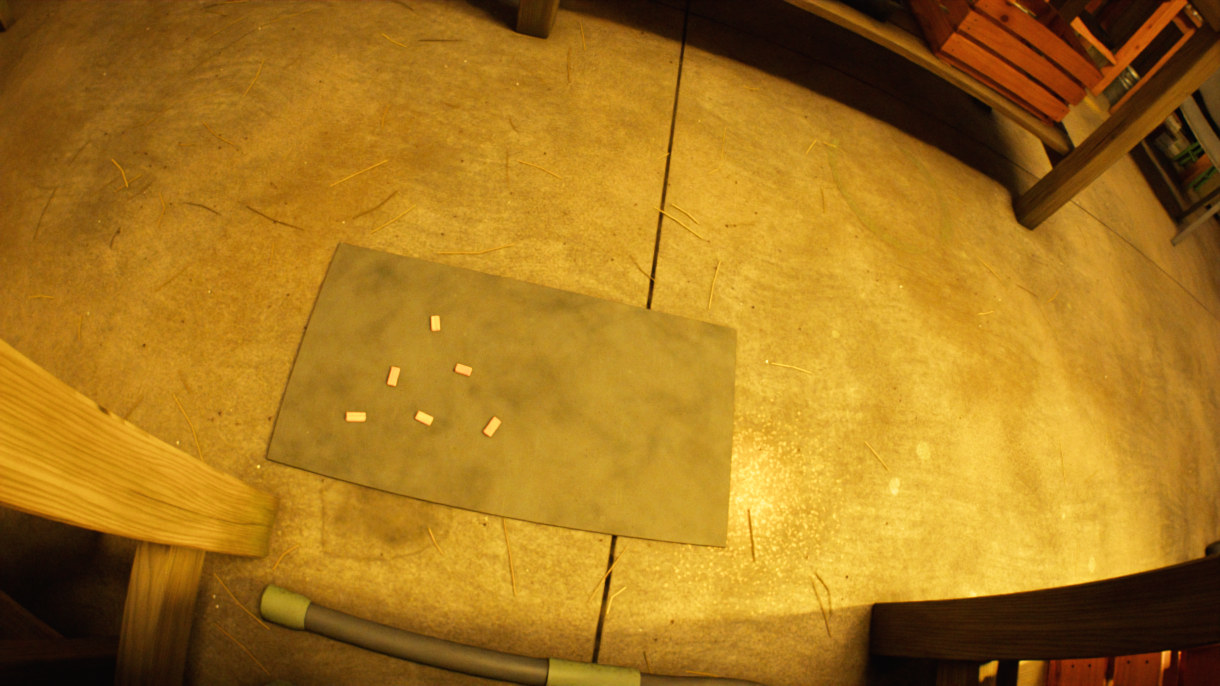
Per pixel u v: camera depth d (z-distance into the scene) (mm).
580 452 648
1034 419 869
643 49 1003
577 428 660
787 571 646
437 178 765
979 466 788
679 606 600
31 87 637
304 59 808
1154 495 902
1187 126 2266
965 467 780
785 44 1149
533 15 903
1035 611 394
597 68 946
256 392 579
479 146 807
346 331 637
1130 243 1360
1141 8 1799
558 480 628
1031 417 868
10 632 263
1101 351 1034
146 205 628
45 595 378
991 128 1297
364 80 815
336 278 661
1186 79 609
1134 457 927
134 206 621
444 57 875
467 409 637
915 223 990
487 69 883
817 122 1040
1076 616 343
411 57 859
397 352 643
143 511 272
